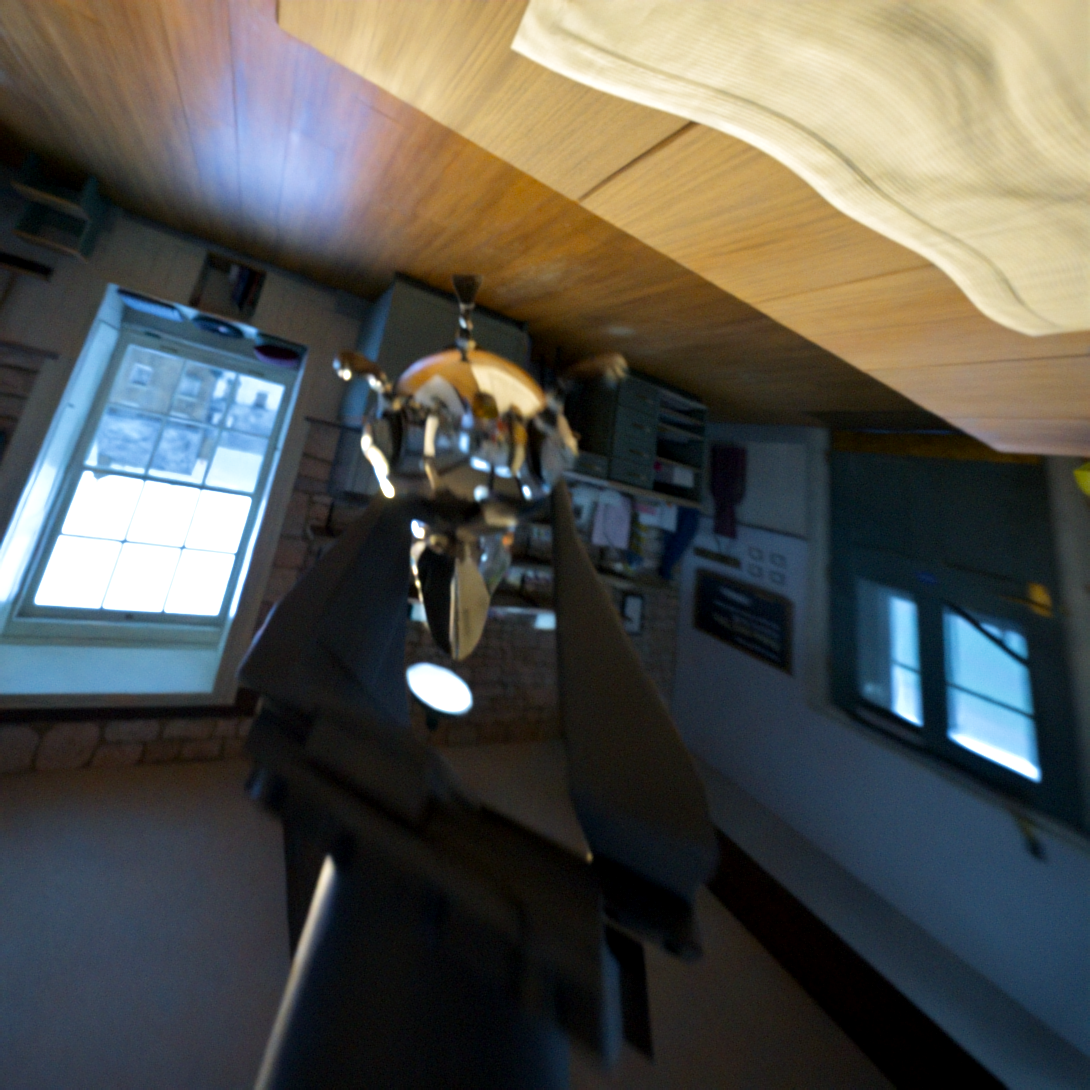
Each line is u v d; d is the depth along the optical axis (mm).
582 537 3151
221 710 2066
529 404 99
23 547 1959
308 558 2321
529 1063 62
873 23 113
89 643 2119
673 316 1821
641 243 1364
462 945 62
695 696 3204
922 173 152
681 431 2740
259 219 1841
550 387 3108
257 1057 1133
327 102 1089
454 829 68
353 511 2451
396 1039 61
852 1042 1499
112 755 1874
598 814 63
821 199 175
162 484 2358
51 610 2141
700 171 176
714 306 1653
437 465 95
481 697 2666
